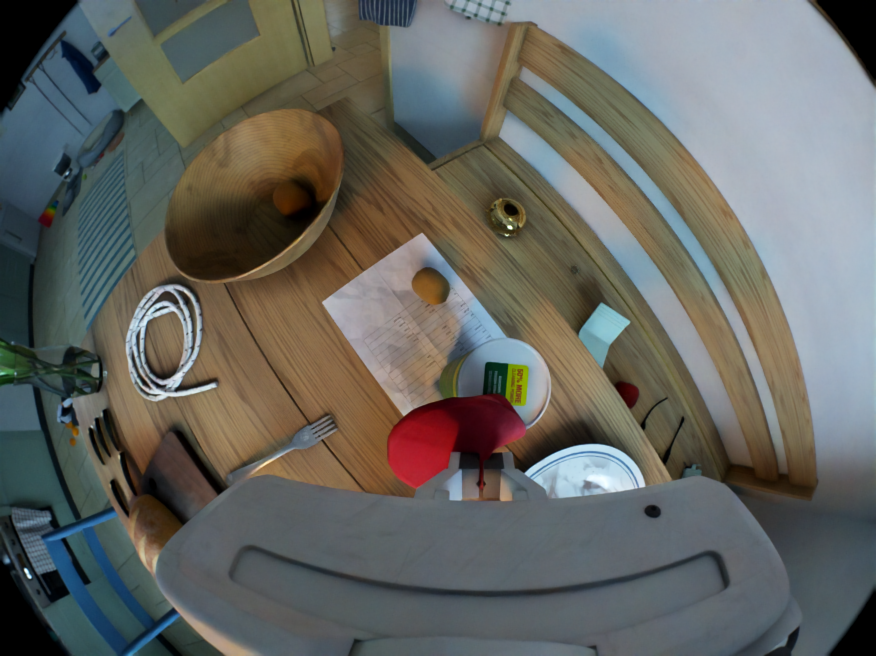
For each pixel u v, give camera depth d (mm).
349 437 342
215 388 329
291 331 354
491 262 395
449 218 399
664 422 692
